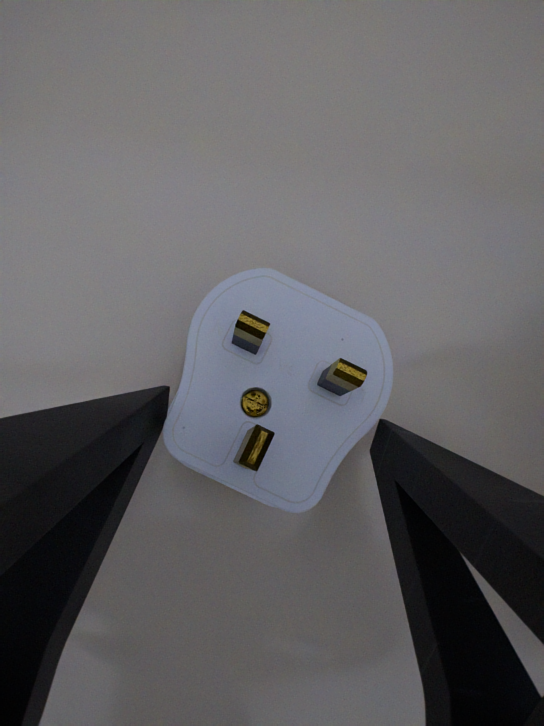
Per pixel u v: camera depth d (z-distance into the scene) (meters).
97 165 0.151
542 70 0.175
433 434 0.150
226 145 0.157
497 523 0.080
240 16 0.165
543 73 0.175
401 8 0.173
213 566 0.137
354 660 0.137
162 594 0.134
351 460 0.146
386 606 0.140
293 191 0.157
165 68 0.159
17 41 0.155
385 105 0.166
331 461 0.125
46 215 0.147
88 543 0.097
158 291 0.147
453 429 0.151
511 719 0.088
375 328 0.132
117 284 0.146
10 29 0.155
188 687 0.131
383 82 0.167
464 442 0.150
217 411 0.124
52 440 0.081
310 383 0.127
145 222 0.150
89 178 0.150
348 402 0.128
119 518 0.111
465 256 0.160
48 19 0.157
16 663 0.083
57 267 0.145
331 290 0.153
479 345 0.156
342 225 0.157
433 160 0.165
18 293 0.142
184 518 0.138
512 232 0.164
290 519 0.141
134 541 0.135
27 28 0.156
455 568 0.106
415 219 0.160
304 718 0.133
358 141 0.163
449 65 0.171
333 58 0.167
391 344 0.153
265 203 0.155
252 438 0.102
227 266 0.151
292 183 0.158
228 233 0.152
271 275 0.131
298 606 0.137
